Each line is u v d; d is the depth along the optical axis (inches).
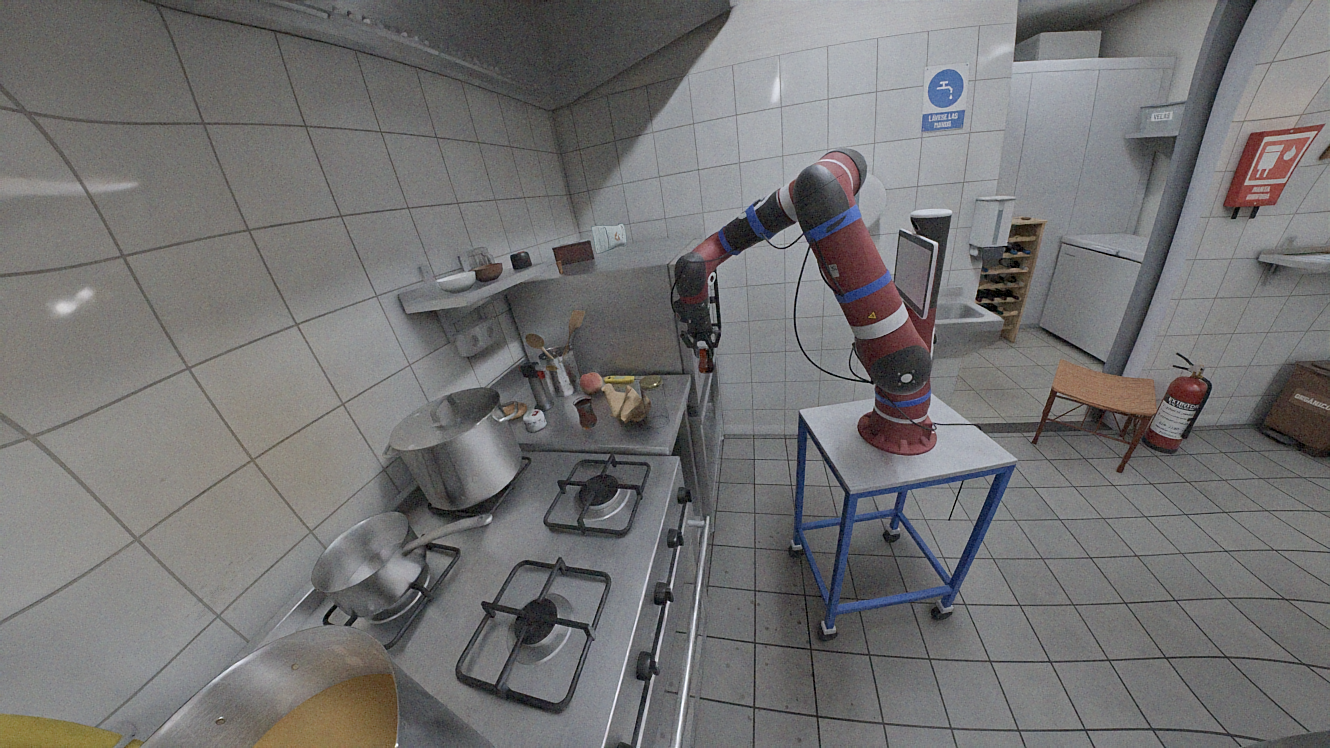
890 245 63.05
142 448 16.49
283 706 11.47
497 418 32.02
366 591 21.34
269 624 21.79
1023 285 101.83
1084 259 92.72
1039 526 53.87
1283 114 38.71
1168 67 73.89
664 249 56.12
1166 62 73.55
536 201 59.78
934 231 27.65
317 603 24.67
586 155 67.15
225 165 20.65
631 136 63.94
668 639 26.62
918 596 42.20
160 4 15.77
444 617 23.27
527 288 49.41
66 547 13.01
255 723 10.61
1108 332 86.35
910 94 51.91
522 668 19.84
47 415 12.78
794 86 55.07
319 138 27.00
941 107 51.57
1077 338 97.38
